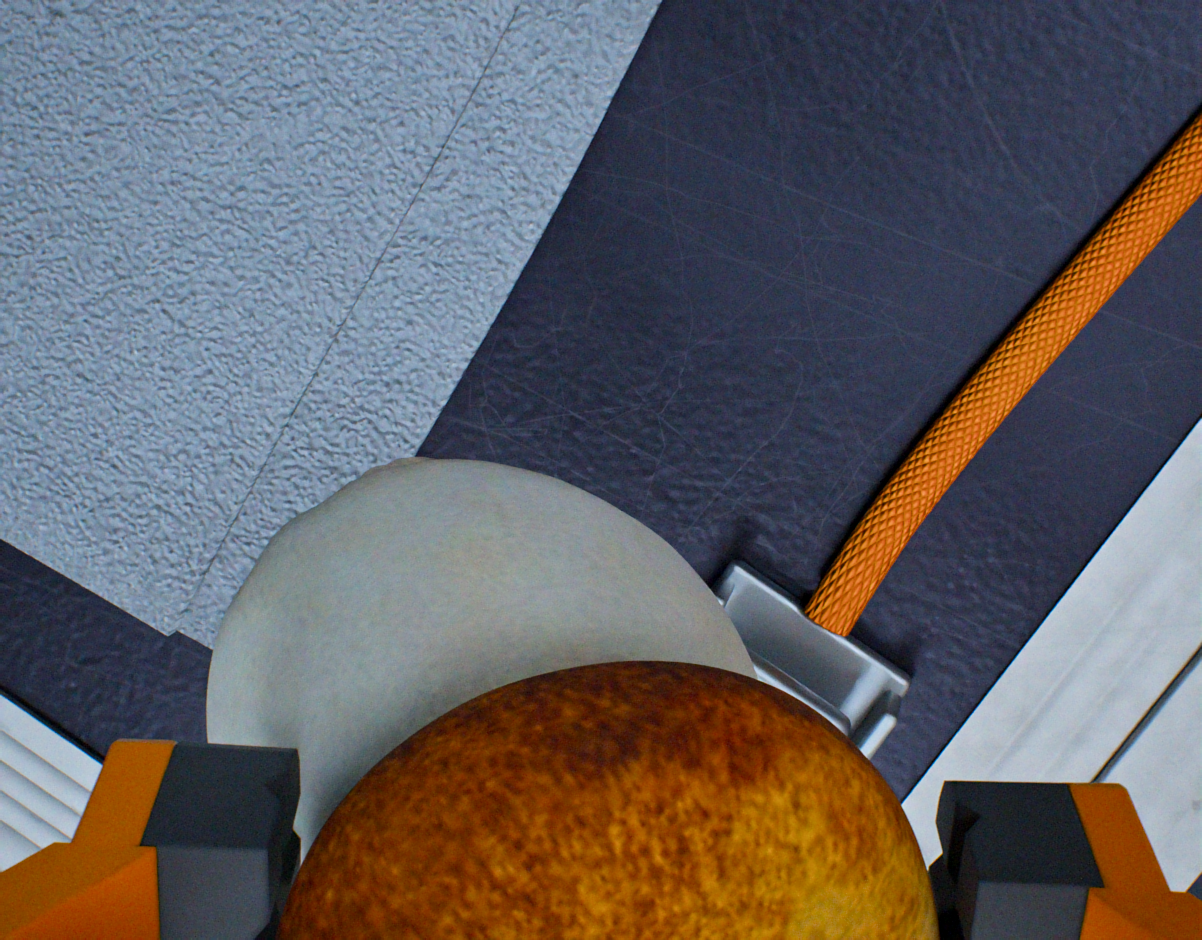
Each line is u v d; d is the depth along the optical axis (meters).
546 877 0.142
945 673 0.329
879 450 0.323
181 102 0.316
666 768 0.146
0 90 0.321
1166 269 0.310
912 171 0.313
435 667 0.174
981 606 0.326
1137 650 0.321
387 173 0.312
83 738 0.359
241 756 0.163
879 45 0.310
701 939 0.145
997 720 0.328
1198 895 0.330
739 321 0.323
